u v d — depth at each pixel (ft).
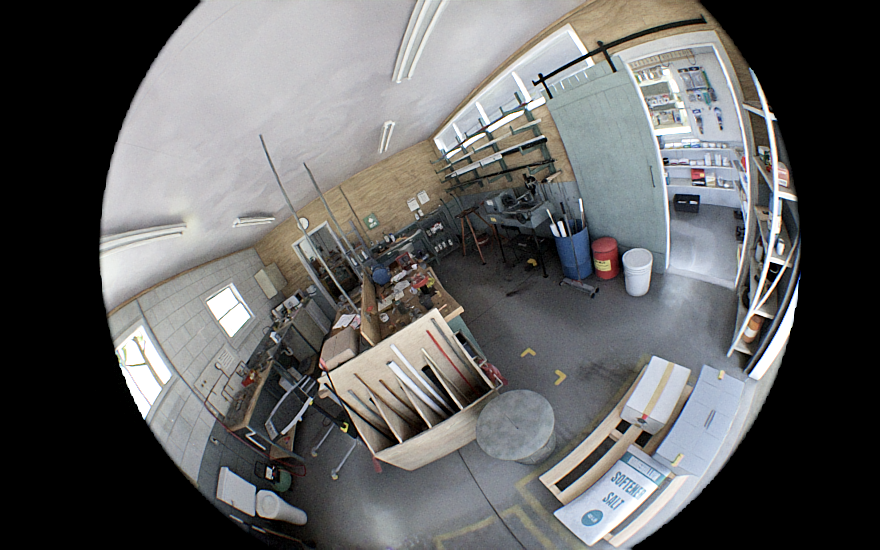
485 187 12.848
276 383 7.180
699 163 4.297
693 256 4.207
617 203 5.526
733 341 1.242
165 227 1.777
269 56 1.466
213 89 1.064
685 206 5.789
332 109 4.430
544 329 6.175
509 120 7.798
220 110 1.556
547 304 7.081
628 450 1.567
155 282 2.128
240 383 4.815
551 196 8.476
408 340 4.135
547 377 4.631
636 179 4.460
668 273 4.651
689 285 3.689
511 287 9.096
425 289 5.680
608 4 1.609
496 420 2.730
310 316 12.584
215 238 5.382
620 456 1.634
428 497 2.562
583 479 1.654
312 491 2.541
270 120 3.015
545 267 9.084
